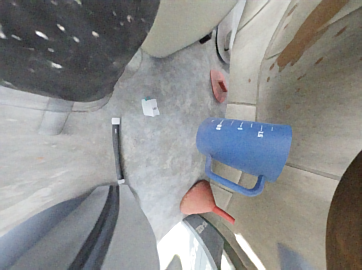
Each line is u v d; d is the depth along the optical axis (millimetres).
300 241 256
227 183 175
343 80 228
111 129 120
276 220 274
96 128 104
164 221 245
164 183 216
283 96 271
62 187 96
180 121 213
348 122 219
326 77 238
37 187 89
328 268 205
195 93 228
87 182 107
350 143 217
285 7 305
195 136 259
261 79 314
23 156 82
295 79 261
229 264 316
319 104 235
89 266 71
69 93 55
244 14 379
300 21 280
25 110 78
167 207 241
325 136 228
